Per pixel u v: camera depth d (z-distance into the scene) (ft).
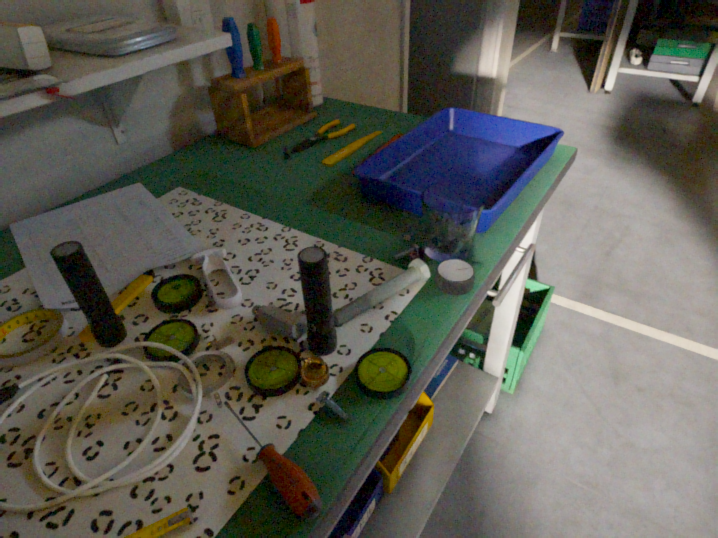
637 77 12.588
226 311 1.931
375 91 5.174
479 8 7.551
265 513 1.304
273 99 3.911
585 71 13.131
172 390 1.631
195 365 1.698
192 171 2.935
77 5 2.497
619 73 12.896
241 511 1.310
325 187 2.742
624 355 5.266
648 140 9.559
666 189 8.040
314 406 1.562
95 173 2.861
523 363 4.894
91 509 1.323
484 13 7.661
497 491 4.128
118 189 2.786
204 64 3.252
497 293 2.306
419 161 2.945
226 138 3.315
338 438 1.474
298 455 1.434
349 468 1.404
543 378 5.052
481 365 4.916
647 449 4.395
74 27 2.255
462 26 7.850
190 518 1.268
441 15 7.954
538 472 4.250
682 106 10.904
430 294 1.983
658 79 12.406
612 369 5.120
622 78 12.567
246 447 1.454
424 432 3.719
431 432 3.860
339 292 2.002
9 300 2.025
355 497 3.453
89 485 1.345
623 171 8.582
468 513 3.991
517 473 4.248
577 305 5.904
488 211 2.190
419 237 2.321
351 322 1.861
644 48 12.582
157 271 2.152
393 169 2.851
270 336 1.815
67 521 1.300
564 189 8.146
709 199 7.749
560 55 14.411
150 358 1.722
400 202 2.480
